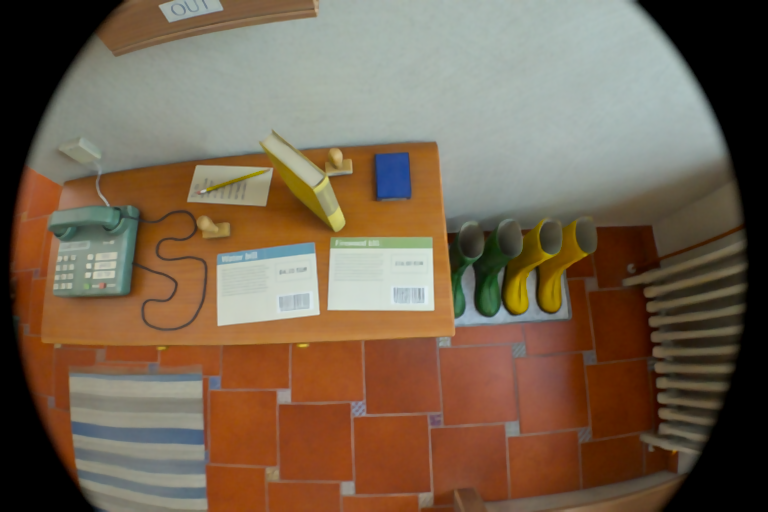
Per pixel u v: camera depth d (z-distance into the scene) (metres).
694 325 1.110
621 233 1.412
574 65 0.503
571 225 1.069
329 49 0.474
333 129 0.671
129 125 0.594
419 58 0.498
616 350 1.305
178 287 0.654
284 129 0.661
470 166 0.843
